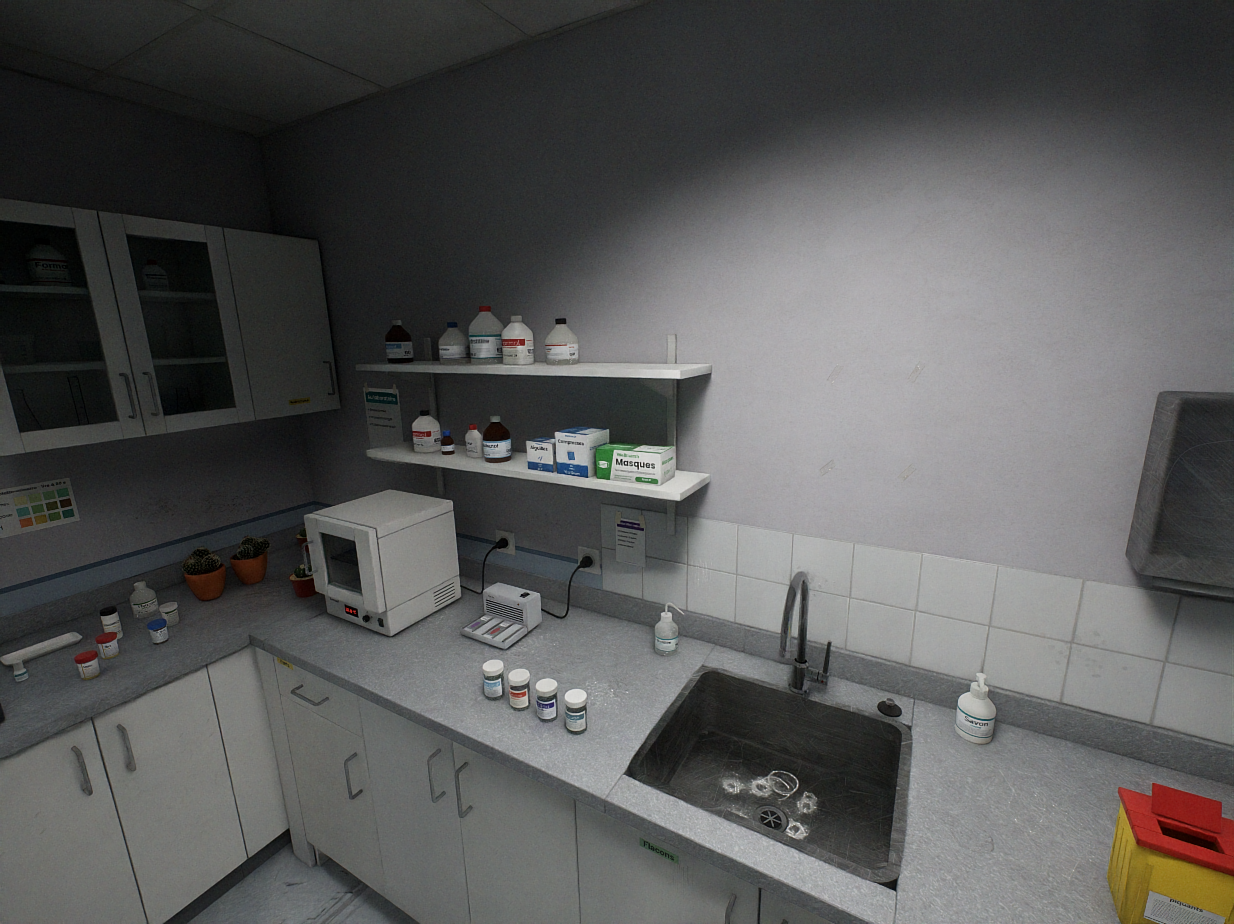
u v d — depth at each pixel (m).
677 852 1.073
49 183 1.744
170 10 1.369
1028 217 1.101
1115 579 1.153
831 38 1.203
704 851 1.013
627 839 1.134
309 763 1.785
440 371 1.695
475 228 1.792
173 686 1.619
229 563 2.289
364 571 1.658
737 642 1.608
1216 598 1.080
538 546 1.946
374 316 2.121
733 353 1.455
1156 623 1.128
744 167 1.346
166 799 1.632
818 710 1.394
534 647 1.655
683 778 1.403
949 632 1.327
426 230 1.899
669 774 1.381
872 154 1.210
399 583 1.721
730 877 1.021
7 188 1.668
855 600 1.423
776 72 1.269
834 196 1.263
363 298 2.131
